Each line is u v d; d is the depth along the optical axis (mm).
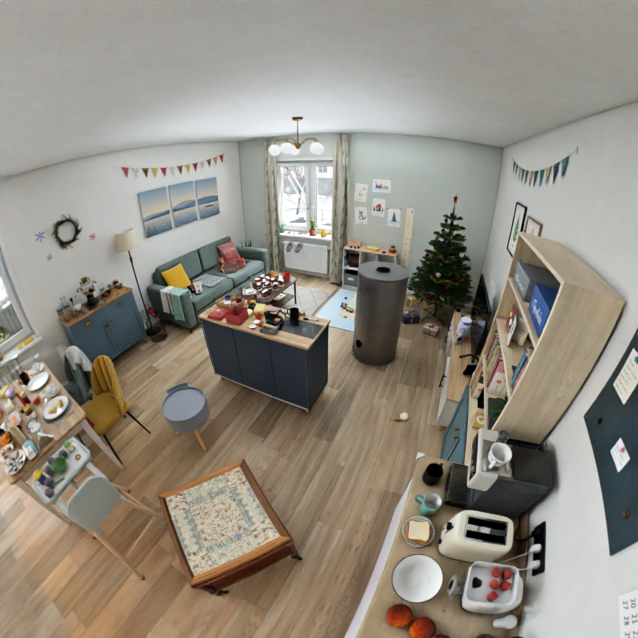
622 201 642
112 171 2693
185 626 996
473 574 619
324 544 1610
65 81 509
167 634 915
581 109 750
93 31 322
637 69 265
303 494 1952
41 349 2342
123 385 2852
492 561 761
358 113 2182
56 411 1524
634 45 197
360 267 2970
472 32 484
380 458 2226
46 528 1257
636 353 534
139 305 3705
